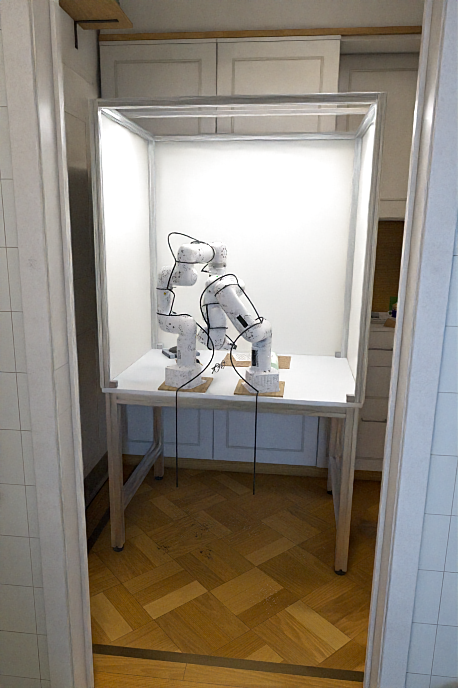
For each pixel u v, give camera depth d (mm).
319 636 1815
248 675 1653
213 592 2028
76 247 2360
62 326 1271
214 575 2127
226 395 2028
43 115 1130
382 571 1320
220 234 2627
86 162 2438
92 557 2232
